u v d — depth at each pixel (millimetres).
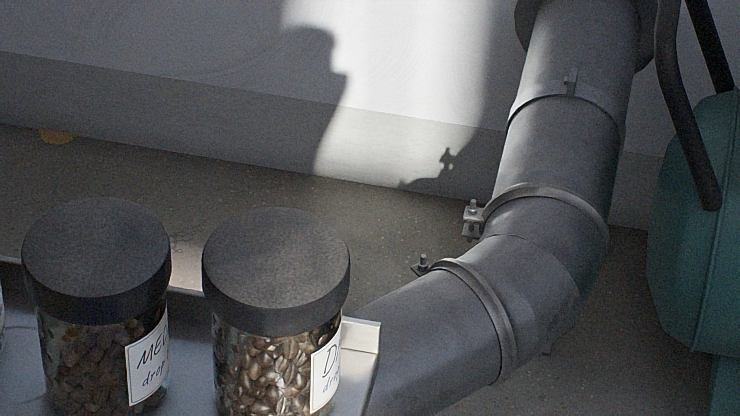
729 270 1896
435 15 2220
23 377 867
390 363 1718
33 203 2370
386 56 2275
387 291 2278
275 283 792
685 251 1911
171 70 2360
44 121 2462
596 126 1969
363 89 2316
